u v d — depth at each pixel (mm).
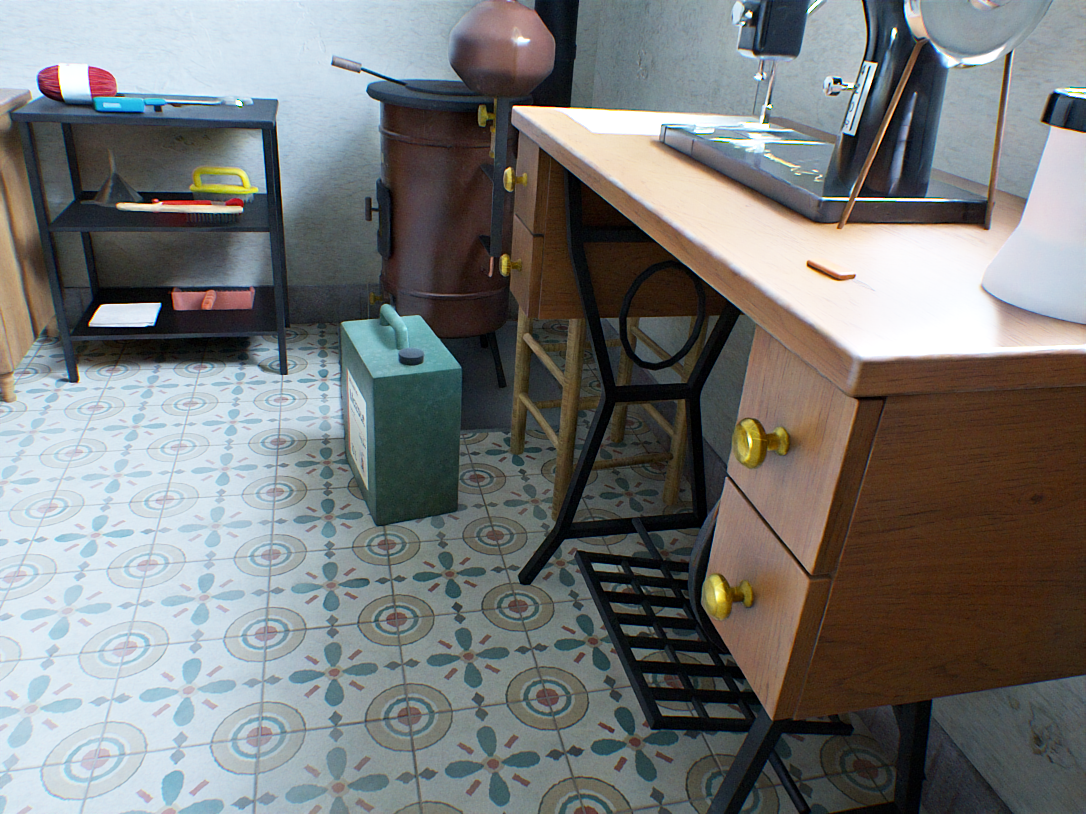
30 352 2137
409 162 1848
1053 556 588
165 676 1218
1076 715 886
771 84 982
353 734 1150
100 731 1125
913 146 728
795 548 555
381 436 1491
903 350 472
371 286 2427
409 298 1991
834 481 509
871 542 537
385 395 1458
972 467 528
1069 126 516
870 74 725
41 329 2035
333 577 1440
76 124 2074
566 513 1408
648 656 1325
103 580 1392
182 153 2158
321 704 1193
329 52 2135
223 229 1929
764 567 597
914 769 927
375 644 1305
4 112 1829
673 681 1280
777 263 608
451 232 1902
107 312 2079
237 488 1659
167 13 2014
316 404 1996
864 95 732
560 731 1180
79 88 1817
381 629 1336
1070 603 617
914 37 653
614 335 2216
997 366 488
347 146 2249
